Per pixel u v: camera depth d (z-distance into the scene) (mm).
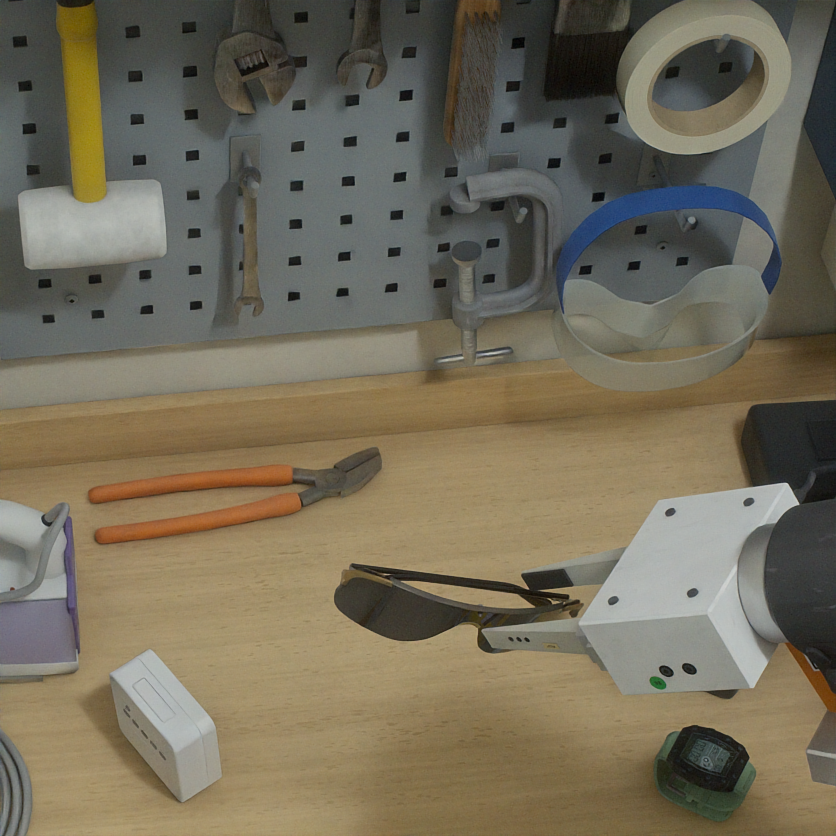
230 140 1527
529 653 1658
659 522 1196
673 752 1528
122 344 1683
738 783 1517
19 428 1751
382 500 1757
